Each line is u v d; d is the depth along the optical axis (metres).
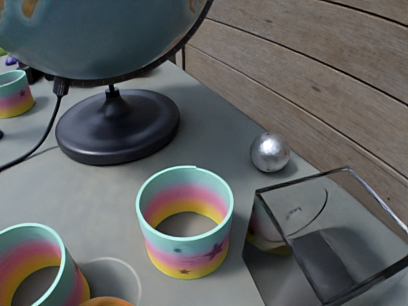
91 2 0.159
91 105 0.361
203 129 0.353
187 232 0.231
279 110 0.676
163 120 0.332
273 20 0.584
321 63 0.518
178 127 0.344
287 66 0.601
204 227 0.235
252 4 0.622
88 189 0.269
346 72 0.471
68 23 0.166
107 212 0.246
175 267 0.186
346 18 0.428
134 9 0.176
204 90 0.442
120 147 0.290
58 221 0.236
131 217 0.243
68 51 0.189
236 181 0.279
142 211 0.197
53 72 0.225
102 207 0.251
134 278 0.197
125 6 0.171
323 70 0.518
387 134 0.436
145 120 0.328
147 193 0.204
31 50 0.187
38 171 0.289
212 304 0.182
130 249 0.217
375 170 0.481
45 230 0.168
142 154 0.299
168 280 0.196
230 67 0.803
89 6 0.160
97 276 0.197
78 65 0.209
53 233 0.163
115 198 0.260
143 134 0.309
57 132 0.315
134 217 0.243
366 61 0.426
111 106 0.324
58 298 0.139
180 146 0.325
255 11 0.623
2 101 0.365
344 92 0.492
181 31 0.235
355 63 0.447
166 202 0.230
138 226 0.235
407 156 0.412
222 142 0.331
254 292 0.188
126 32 0.189
